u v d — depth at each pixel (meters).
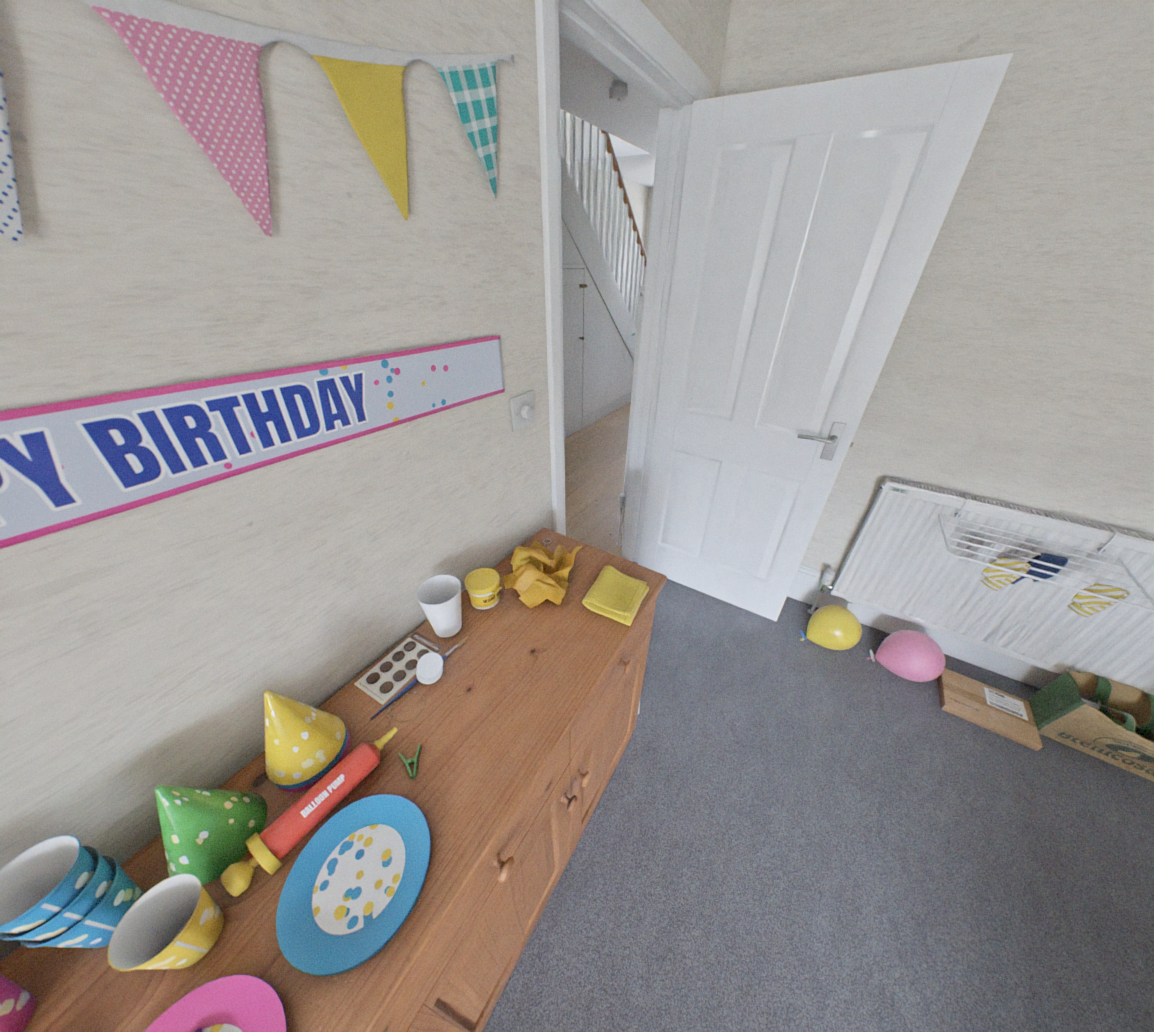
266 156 0.460
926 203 1.101
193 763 0.598
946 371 1.427
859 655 1.856
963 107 0.996
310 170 0.504
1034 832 1.288
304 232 0.518
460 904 0.574
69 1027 0.425
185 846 0.504
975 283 1.293
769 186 1.259
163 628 0.518
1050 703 1.553
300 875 0.520
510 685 0.775
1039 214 1.164
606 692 0.933
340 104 0.510
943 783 1.404
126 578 0.473
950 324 1.367
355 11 0.495
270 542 0.596
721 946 1.058
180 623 0.532
